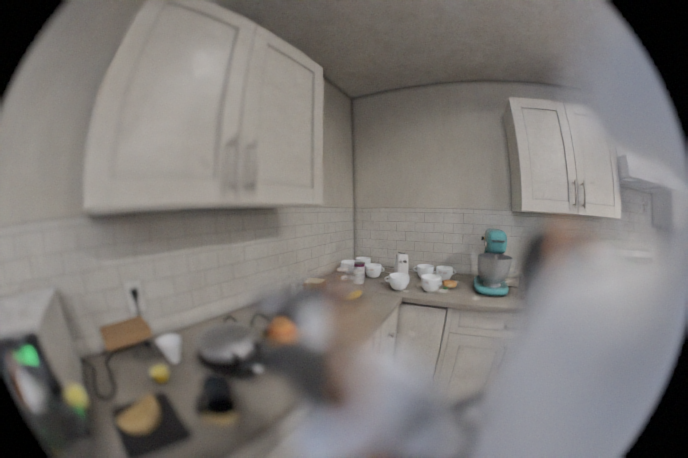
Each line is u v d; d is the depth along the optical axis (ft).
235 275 3.287
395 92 5.397
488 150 4.397
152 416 0.894
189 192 1.660
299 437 0.430
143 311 2.011
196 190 1.717
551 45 1.766
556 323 0.213
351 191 6.331
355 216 6.465
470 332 3.322
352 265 5.465
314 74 2.934
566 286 0.247
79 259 1.315
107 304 1.596
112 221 1.689
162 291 2.267
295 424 1.640
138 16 0.702
